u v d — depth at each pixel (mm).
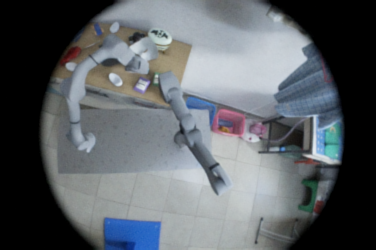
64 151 708
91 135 746
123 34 841
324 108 588
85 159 731
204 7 653
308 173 2045
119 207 1416
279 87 871
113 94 899
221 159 1754
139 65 678
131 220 1412
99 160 748
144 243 1393
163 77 546
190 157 864
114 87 778
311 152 1099
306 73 663
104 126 782
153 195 1516
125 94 807
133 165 785
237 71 1121
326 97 548
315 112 638
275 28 659
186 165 851
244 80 1215
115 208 1405
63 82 388
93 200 1366
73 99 413
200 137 557
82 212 1313
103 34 811
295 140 2074
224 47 906
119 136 793
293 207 1887
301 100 677
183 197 1582
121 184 1461
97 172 735
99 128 774
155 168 809
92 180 1399
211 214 1618
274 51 820
